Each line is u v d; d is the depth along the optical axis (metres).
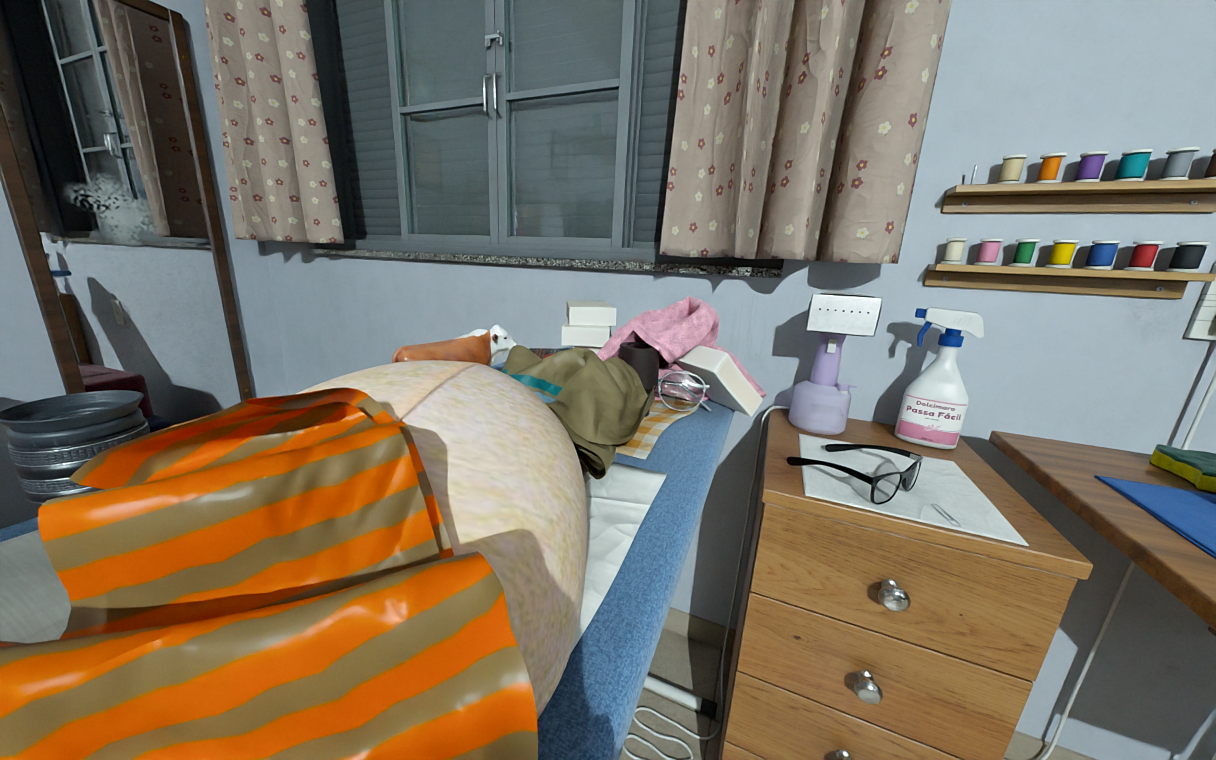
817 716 0.635
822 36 0.650
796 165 0.707
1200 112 0.617
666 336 0.429
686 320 0.429
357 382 0.156
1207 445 0.692
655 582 0.216
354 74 1.354
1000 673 0.522
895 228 0.709
